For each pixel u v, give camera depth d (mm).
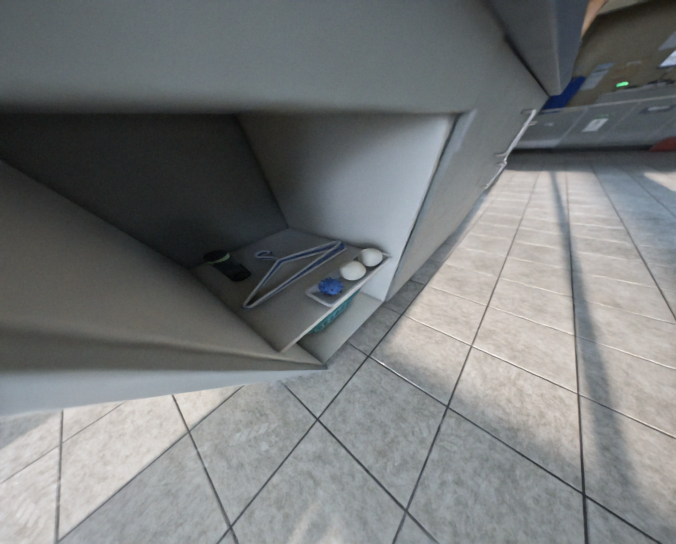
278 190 541
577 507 373
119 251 216
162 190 383
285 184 496
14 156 252
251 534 379
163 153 353
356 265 365
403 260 493
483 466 428
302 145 359
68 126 268
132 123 307
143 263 239
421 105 129
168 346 109
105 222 338
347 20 66
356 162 321
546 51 212
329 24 63
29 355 60
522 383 555
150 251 373
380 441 477
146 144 331
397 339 708
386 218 386
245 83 56
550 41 185
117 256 192
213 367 136
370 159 302
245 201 525
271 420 534
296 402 565
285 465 457
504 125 386
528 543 346
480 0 110
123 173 331
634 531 346
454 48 118
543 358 608
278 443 491
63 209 224
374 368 628
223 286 441
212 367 135
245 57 53
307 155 372
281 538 373
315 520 387
